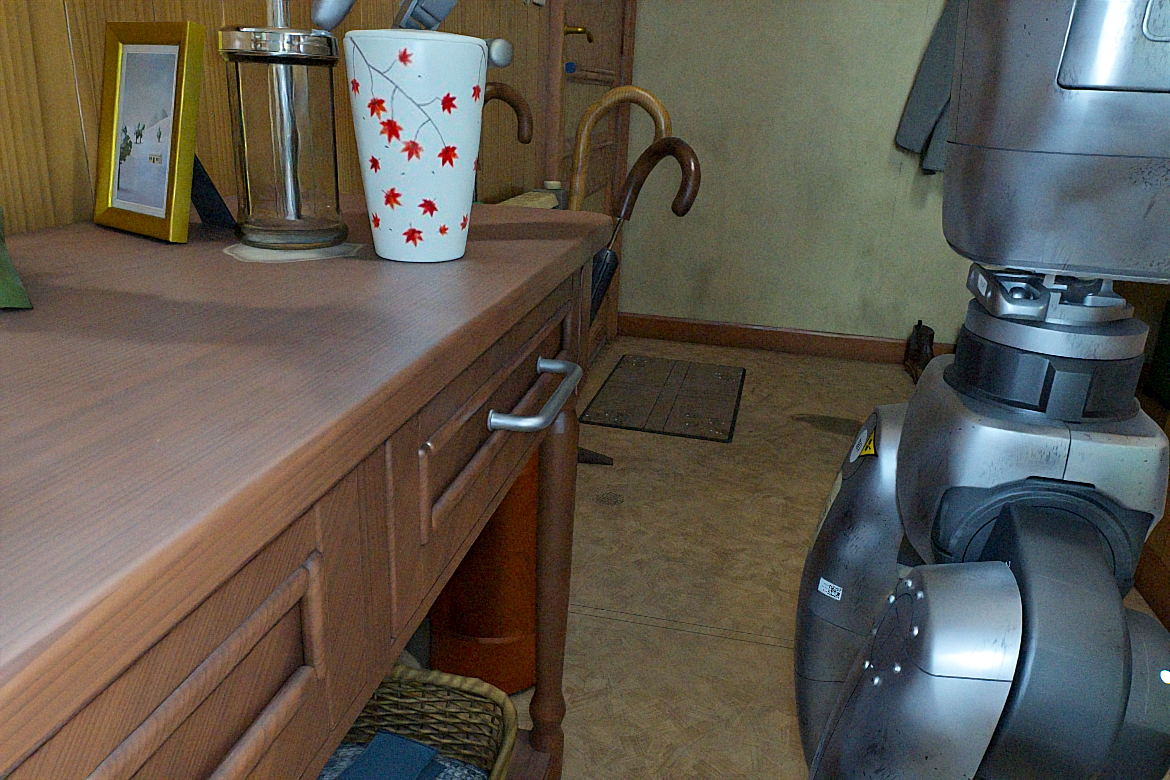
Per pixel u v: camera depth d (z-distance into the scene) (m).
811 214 3.041
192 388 0.305
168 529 0.211
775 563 1.743
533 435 0.651
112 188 0.597
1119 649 0.347
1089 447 0.399
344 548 0.343
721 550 1.783
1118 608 0.360
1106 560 0.385
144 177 0.575
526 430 0.522
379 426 0.314
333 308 0.421
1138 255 0.365
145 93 0.569
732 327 3.227
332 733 0.356
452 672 1.314
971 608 0.364
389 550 0.396
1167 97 0.322
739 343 3.241
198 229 0.616
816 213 3.036
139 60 0.571
